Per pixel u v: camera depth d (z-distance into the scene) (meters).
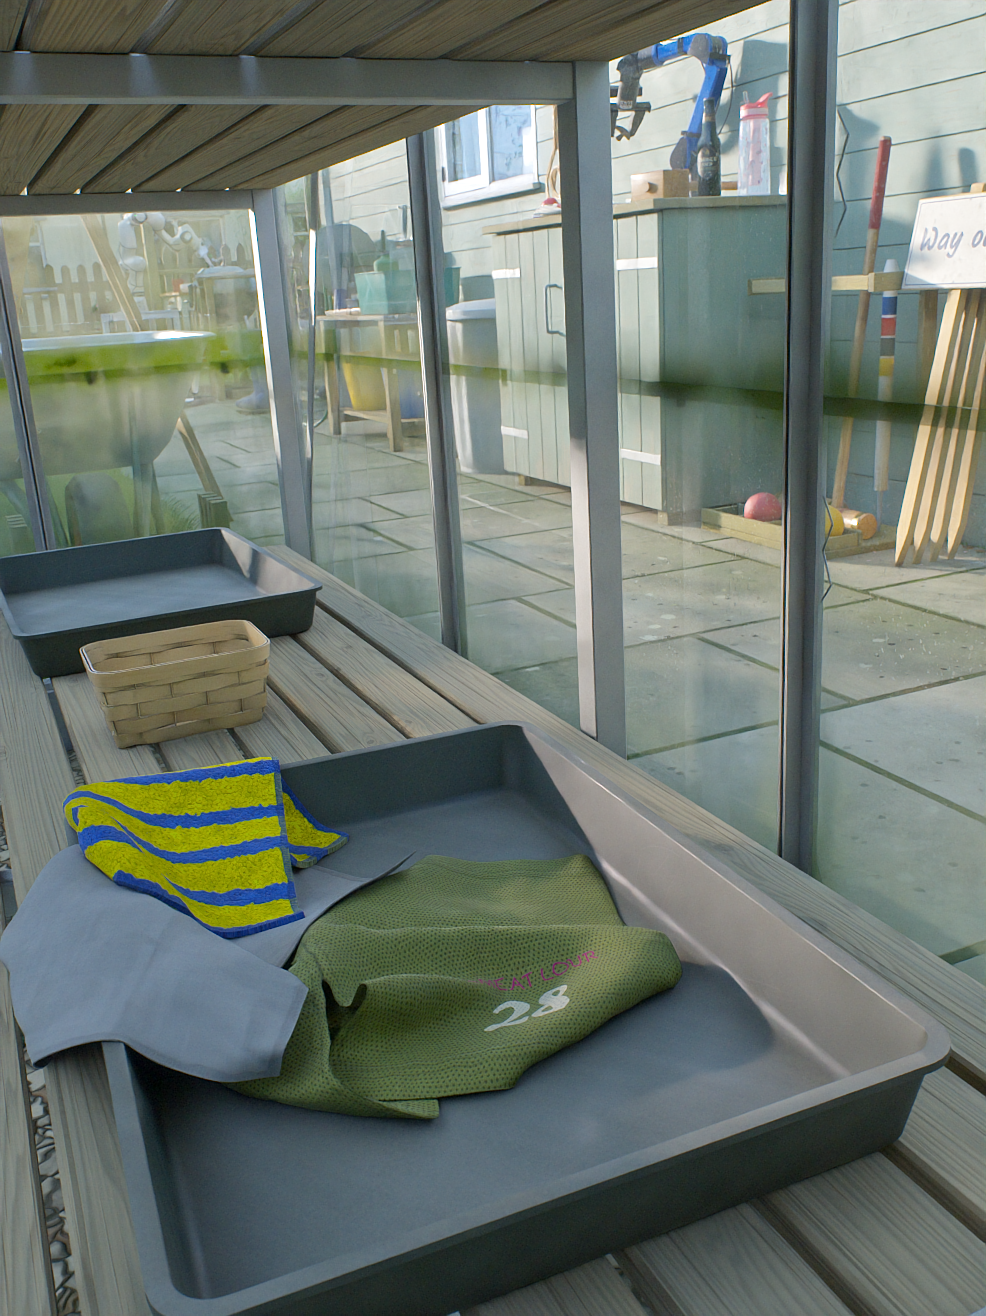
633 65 3.352
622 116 3.797
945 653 2.031
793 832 0.827
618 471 0.902
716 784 1.568
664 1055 0.546
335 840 0.771
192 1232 0.457
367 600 1.395
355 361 5.453
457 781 0.825
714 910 0.613
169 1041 0.511
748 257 3.062
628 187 3.837
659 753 1.681
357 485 4.177
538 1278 0.425
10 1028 0.601
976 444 2.590
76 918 0.589
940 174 2.679
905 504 2.603
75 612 1.408
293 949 0.606
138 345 2.127
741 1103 0.511
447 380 1.297
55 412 2.195
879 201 2.717
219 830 0.728
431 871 0.701
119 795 0.731
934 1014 0.568
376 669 1.138
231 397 8.084
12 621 1.192
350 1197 0.471
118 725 0.959
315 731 1.010
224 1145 0.505
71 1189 0.489
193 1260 0.442
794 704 0.799
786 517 0.764
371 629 1.274
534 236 3.521
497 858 0.742
